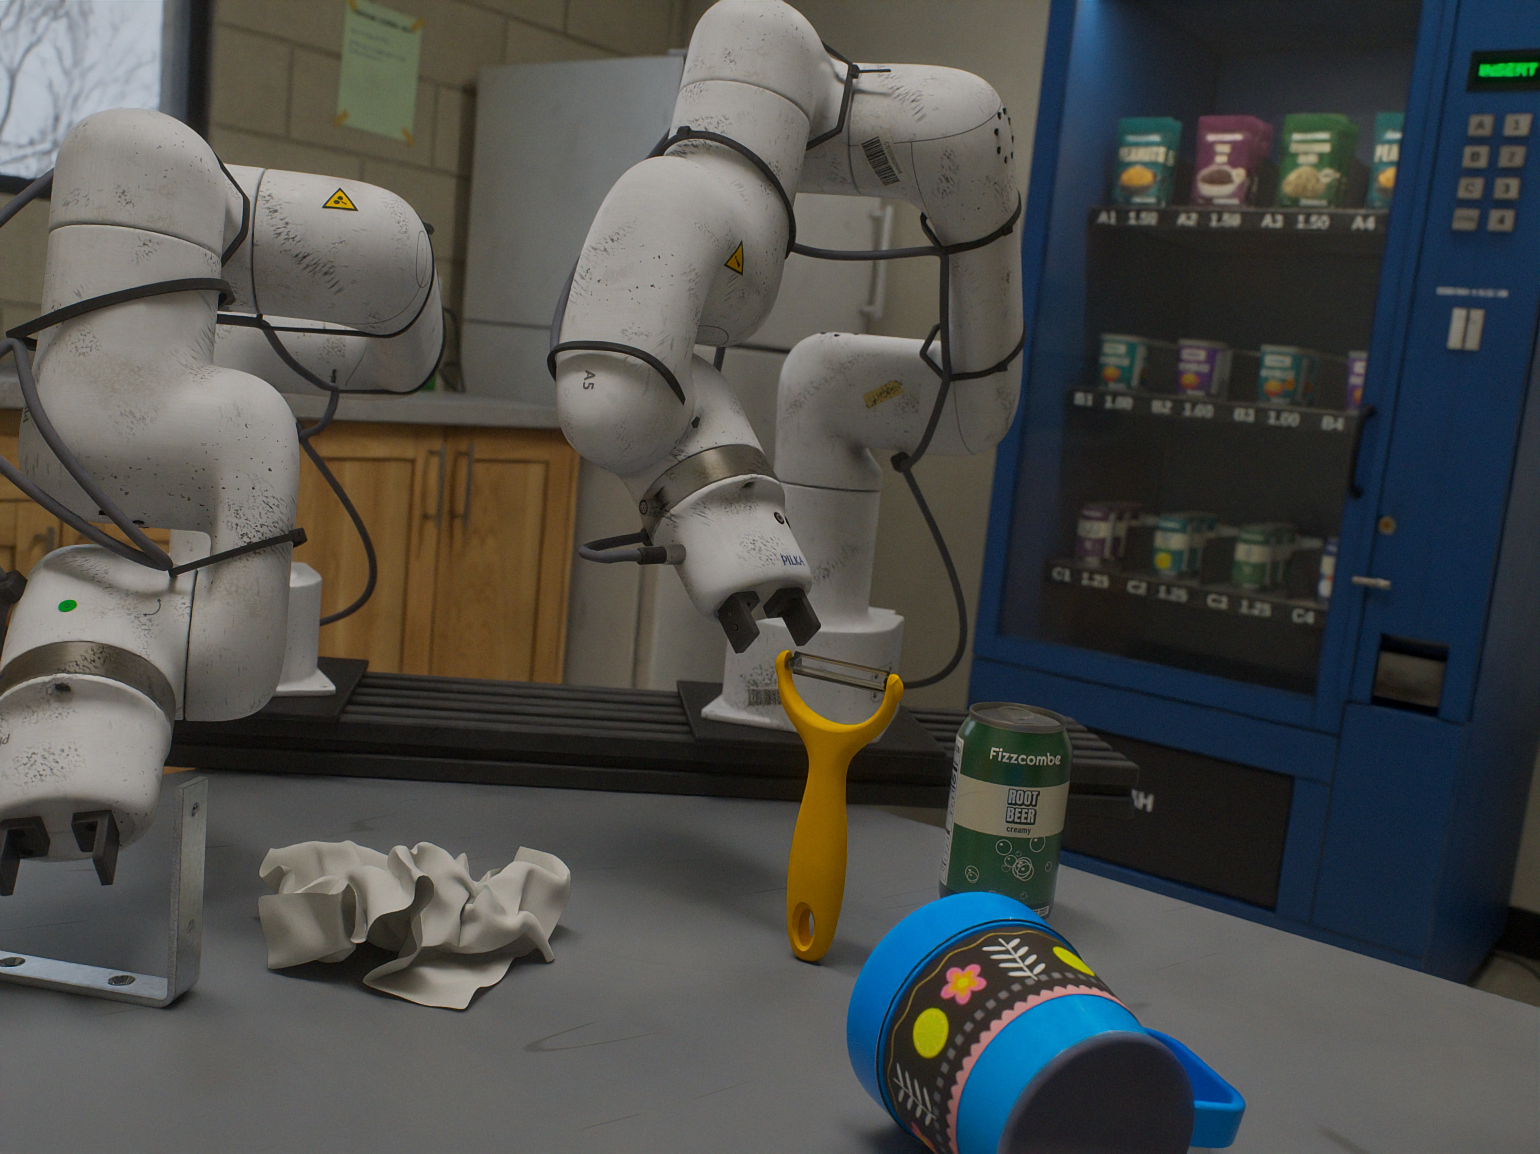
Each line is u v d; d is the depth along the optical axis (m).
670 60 3.186
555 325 0.951
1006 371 0.989
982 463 3.706
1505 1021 0.778
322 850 0.766
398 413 2.807
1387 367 2.319
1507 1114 0.671
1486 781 2.524
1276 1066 0.697
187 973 0.651
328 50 3.268
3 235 2.779
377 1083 0.600
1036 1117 0.500
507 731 1.010
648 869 0.880
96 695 0.651
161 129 0.708
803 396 1.049
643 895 0.837
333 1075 0.602
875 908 0.853
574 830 0.938
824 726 0.748
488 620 3.150
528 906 0.748
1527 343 2.204
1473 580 2.267
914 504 3.829
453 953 0.725
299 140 3.249
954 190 0.893
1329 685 2.405
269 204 0.793
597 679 3.424
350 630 2.861
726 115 0.821
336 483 1.030
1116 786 1.086
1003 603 2.753
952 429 1.014
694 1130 0.587
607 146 3.307
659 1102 0.607
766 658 1.055
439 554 3.000
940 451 1.039
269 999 0.664
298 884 0.758
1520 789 2.846
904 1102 0.556
